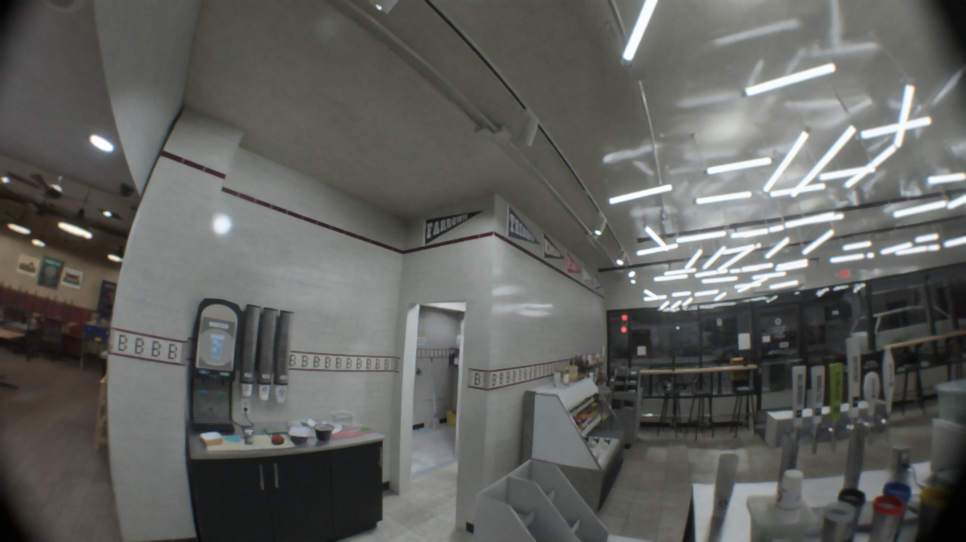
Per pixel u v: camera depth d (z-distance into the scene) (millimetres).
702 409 3625
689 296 4597
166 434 973
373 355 2647
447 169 2222
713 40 851
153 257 1112
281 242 2066
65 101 322
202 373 1263
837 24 450
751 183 1845
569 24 979
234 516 954
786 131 1188
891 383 352
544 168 2129
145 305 1042
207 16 744
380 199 2760
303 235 2234
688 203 2375
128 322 939
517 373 2486
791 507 364
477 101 1506
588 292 4686
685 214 2604
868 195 1388
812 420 551
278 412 1806
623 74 1193
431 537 1695
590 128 1636
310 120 1612
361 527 1576
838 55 568
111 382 781
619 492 2305
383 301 2844
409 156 2057
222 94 1247
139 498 684
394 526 1784
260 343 1723
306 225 2264
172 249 1217
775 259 3653
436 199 2735
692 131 1472
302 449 1423
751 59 855
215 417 1343
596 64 1167
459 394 3720
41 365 1419
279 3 809
